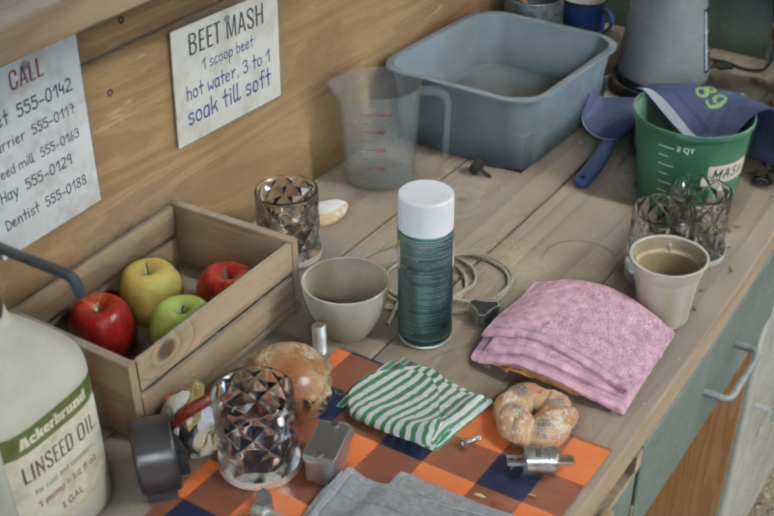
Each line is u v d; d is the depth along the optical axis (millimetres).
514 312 1323
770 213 1579
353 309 1280
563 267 1465
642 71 1867
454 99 1664
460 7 1901
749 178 1668
